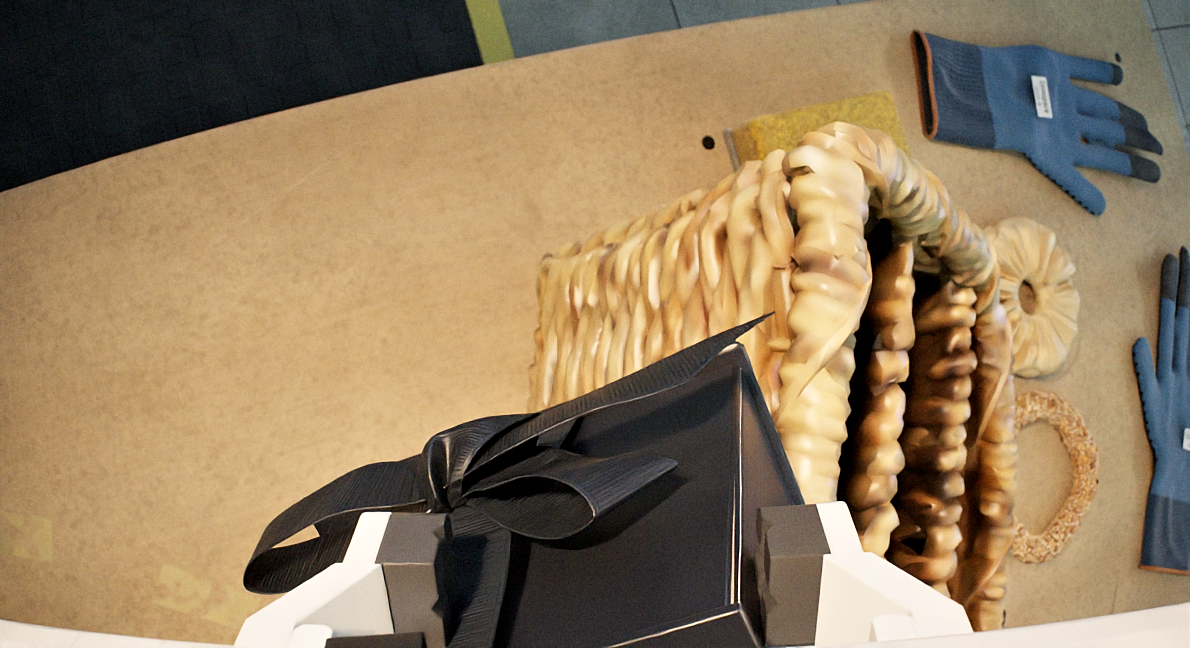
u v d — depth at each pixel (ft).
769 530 0.524
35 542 1.397
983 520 1.700
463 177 1.741
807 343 0.981
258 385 1.575
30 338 1.423
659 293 1.334
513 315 1.759
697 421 0.719
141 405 1.493
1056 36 2.397
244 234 1.582
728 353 0.792
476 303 1.734
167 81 4.126
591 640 0.512
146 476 1.487
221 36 4.240
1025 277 2.177
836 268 0.990
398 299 1.680
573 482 0.568
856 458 1.273
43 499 1.412
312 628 0.445
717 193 1.248
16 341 1.413
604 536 0.615
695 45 1.948
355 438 1.633
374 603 0.500
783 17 2.040
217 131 1.574
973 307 1.578
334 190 1.648
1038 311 2.191
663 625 0.471
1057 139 2.308
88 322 1.466
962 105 2.179
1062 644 0.378
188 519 1.510
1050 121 2.303
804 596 0.511
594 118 1.849
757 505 0.648
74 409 1.446
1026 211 2.285
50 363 1.435
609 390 0.651
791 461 0.972
